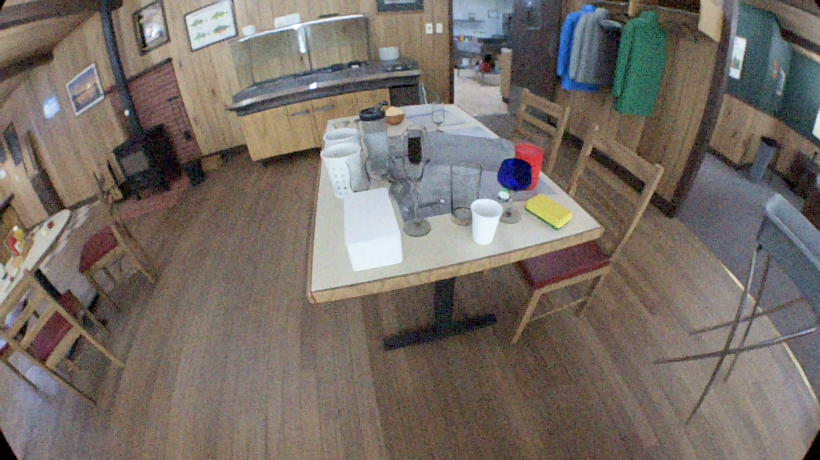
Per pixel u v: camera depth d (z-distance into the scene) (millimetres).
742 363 703
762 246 440
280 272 1603
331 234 687
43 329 575
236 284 1526
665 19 1219
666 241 1555
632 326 1118
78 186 2573
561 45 1875
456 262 591
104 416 679
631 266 1432
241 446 792
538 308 1304
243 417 900
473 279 1496
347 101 2551
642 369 925
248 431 852
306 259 1686
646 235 1631
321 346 1213
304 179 2517
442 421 921
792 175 2001
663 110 1593
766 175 2397
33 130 1628
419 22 2825
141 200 2573
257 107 2342
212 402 931
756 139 2195
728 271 1210
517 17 2909
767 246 417
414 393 1025
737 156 2365
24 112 1360
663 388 815
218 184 2631
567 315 1246
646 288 1283
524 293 1388
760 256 1212
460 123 1267
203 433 800
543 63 2788
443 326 1127
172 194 2576
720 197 1941
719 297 1084
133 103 2139
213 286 1509
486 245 626
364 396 1020
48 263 1632
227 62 2559
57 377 514
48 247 707
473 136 1130
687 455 519
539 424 855
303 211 2103
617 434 731
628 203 1949
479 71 5330
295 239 1842
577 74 1892
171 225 2084
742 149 2241
